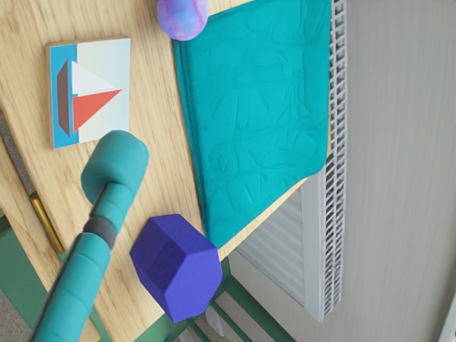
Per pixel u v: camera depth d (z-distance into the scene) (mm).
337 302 811
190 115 325
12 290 574
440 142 503
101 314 335
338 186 633
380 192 637
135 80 285
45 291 617
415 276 649
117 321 350
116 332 353
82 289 123
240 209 407
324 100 429
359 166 651
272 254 828
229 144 365
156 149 318
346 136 599
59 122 246
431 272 614
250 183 405
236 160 379
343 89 554
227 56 329
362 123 605
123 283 340
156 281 304
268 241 814
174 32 263
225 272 928
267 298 1176
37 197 285
